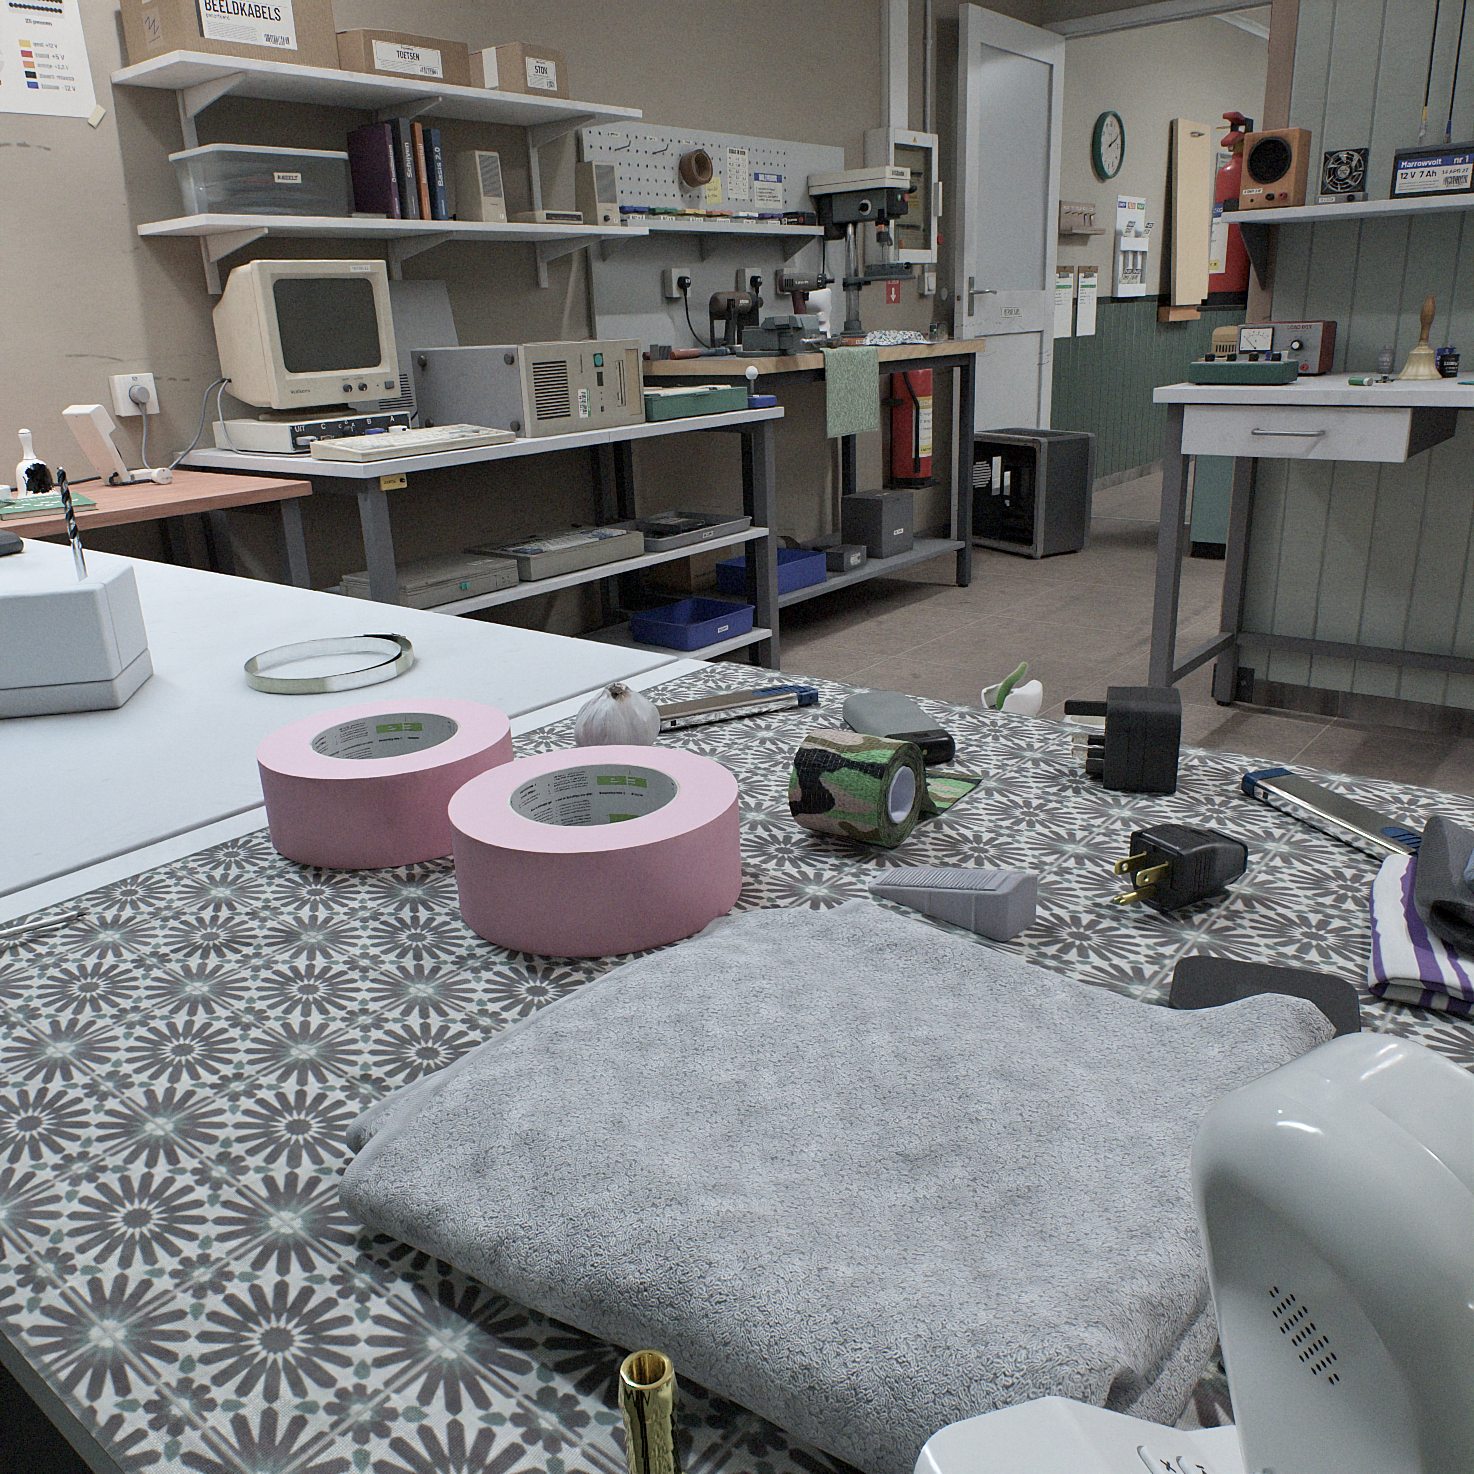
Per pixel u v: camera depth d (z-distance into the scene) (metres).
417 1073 0.442
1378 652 2.817
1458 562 2.714
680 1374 0.311
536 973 0.507
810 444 4.560
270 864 0.622
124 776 0.762
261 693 0.925
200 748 0.807
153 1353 0.324
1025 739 0.752
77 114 2.467
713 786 0.565
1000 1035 0.406
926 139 4.594
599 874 0.505
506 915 0.521
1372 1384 0.125
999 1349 0.260
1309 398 2.315
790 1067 0.386
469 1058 0.401
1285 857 0.581
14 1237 0.369
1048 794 0.667
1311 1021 0.384
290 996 0.498
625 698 0.730
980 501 5.229
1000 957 0.453
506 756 0.652
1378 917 0.499
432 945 0.534
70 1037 0.475
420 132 2.795
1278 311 2.806
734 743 0.768
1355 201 2.470
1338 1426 0.136
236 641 1.086
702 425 3.008
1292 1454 0.152
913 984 0.443
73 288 2.521
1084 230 5.795
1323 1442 0.142
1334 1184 0.124
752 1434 0.294
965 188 4.799
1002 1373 0.255
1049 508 4.856
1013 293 5.268
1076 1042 0.404
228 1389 0.312
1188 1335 0.300
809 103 4.211
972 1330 0.266
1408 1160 0.123
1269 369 2.422
